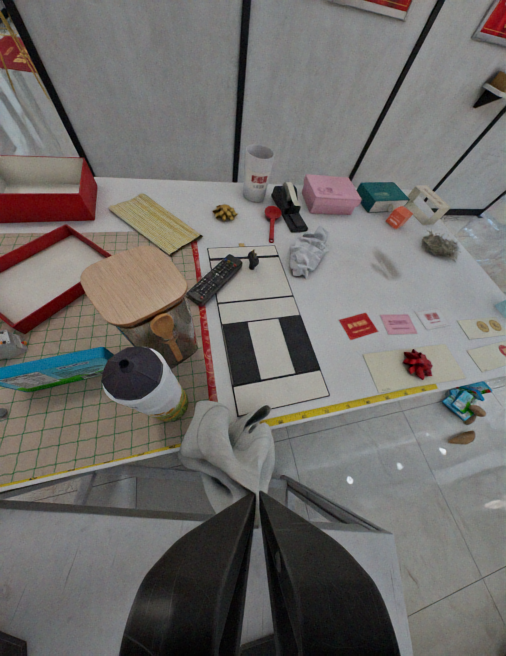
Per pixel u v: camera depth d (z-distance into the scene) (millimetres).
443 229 797
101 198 602
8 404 350
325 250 639
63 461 328
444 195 2310
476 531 1117
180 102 1285
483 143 1884
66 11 959
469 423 1358
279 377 438
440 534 1088
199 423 227
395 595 391
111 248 526
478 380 511
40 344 399
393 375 481
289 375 443
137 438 355
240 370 429
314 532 70
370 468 1179
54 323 421
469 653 909
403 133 1683
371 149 1741
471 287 667
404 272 652
